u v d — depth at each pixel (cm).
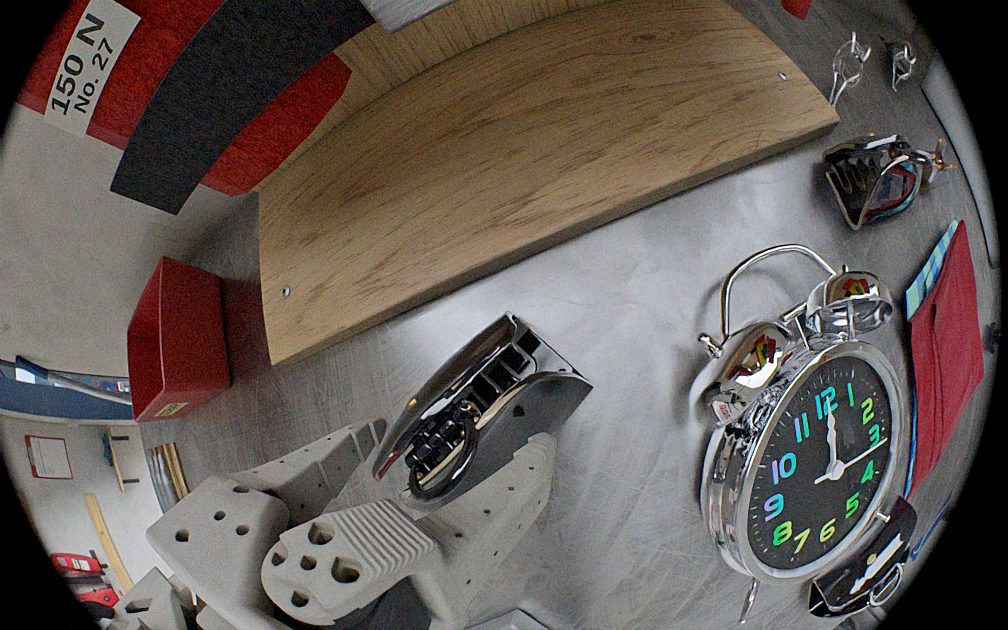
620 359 13.0
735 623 7.1
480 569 5.2
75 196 9.0
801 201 10.9
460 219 14.3
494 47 15.8
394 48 14.5
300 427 17.7
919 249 6.3
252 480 6.2
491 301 15.2
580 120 13.4
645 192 12.1
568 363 13.3
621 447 12.3
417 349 15.9
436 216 14.7
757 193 11.8
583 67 13.8
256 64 6.8
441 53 16.0
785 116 10.0
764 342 7.4
